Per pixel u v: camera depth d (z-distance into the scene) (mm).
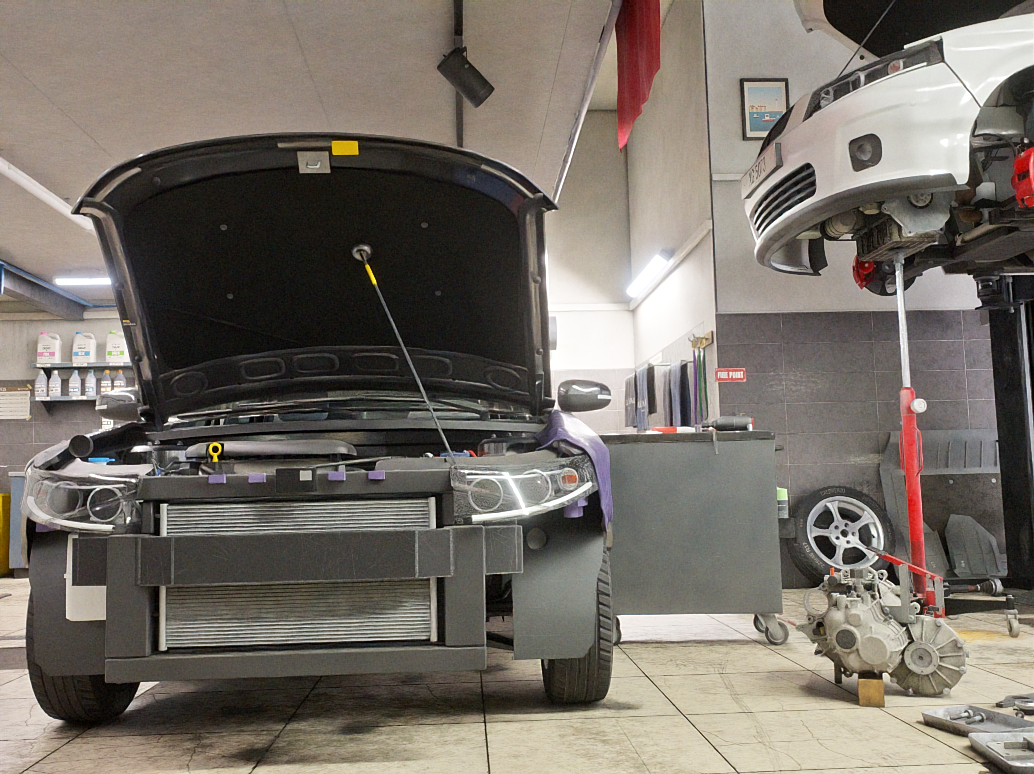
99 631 2779
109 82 4338
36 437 9062
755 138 6499
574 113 4842
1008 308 5734
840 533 6273
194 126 4889
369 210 3078
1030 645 4016
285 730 2918
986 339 6450
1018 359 5714
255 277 3262
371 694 3390
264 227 3111
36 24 3785
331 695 3390
